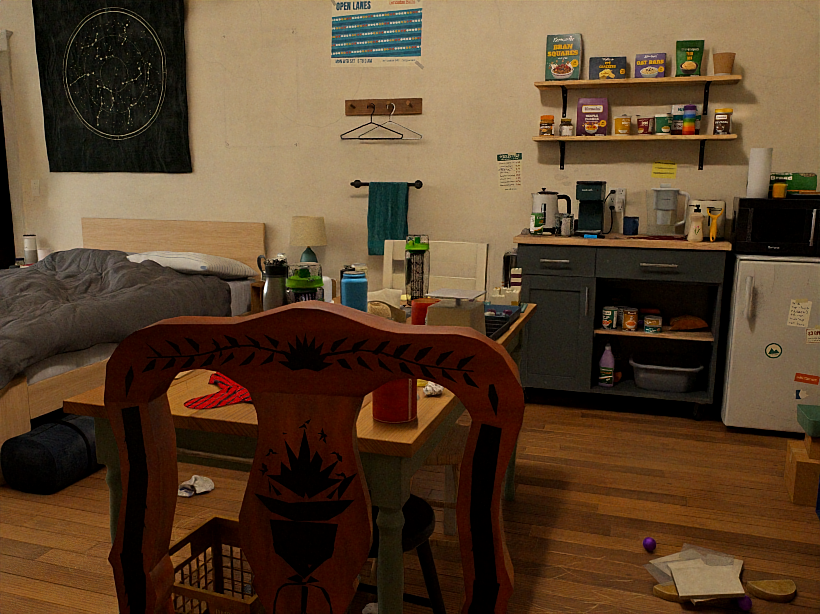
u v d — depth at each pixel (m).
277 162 4.572
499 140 4.124
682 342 3.946
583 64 3.916
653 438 3.393
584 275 3.608
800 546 2.403
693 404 3.911
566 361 3.718
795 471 2.701
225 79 4.584
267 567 0.712
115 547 0.732
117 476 1.539
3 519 2.551
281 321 0.692
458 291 1.925
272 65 4.470
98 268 4.372
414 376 0.679
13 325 2.909
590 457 3.158
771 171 3.726
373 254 4.348
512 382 0.667
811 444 2.696
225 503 2.688
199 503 2.687
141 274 3.942
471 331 0.693
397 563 1.372
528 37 3.979
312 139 4.473
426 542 1.682
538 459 3.131
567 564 2.281
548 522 2.558
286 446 0.700
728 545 2.406
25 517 2.567
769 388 3.371
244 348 0.699
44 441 2.736
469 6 4.047
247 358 0.699
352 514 0.697
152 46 4.676
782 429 3.386
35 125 5.095
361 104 4.318
